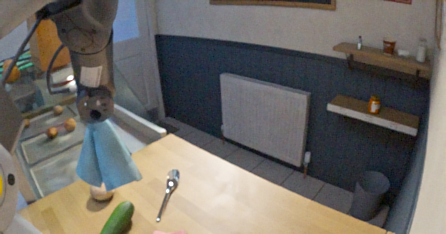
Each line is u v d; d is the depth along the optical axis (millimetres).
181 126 3049
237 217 642
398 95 1390
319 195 1876
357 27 1448
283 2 1734
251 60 2141
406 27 1215
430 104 891
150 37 2822
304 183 2026
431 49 1139
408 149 1422
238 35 2140
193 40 2521
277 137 2096
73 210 663
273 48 1946
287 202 673
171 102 3160
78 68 331
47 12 234
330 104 1561
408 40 1233
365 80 1530
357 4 1391
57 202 688
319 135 1920
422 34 1153
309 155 1960
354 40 1494
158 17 2792
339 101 1596
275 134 2094
